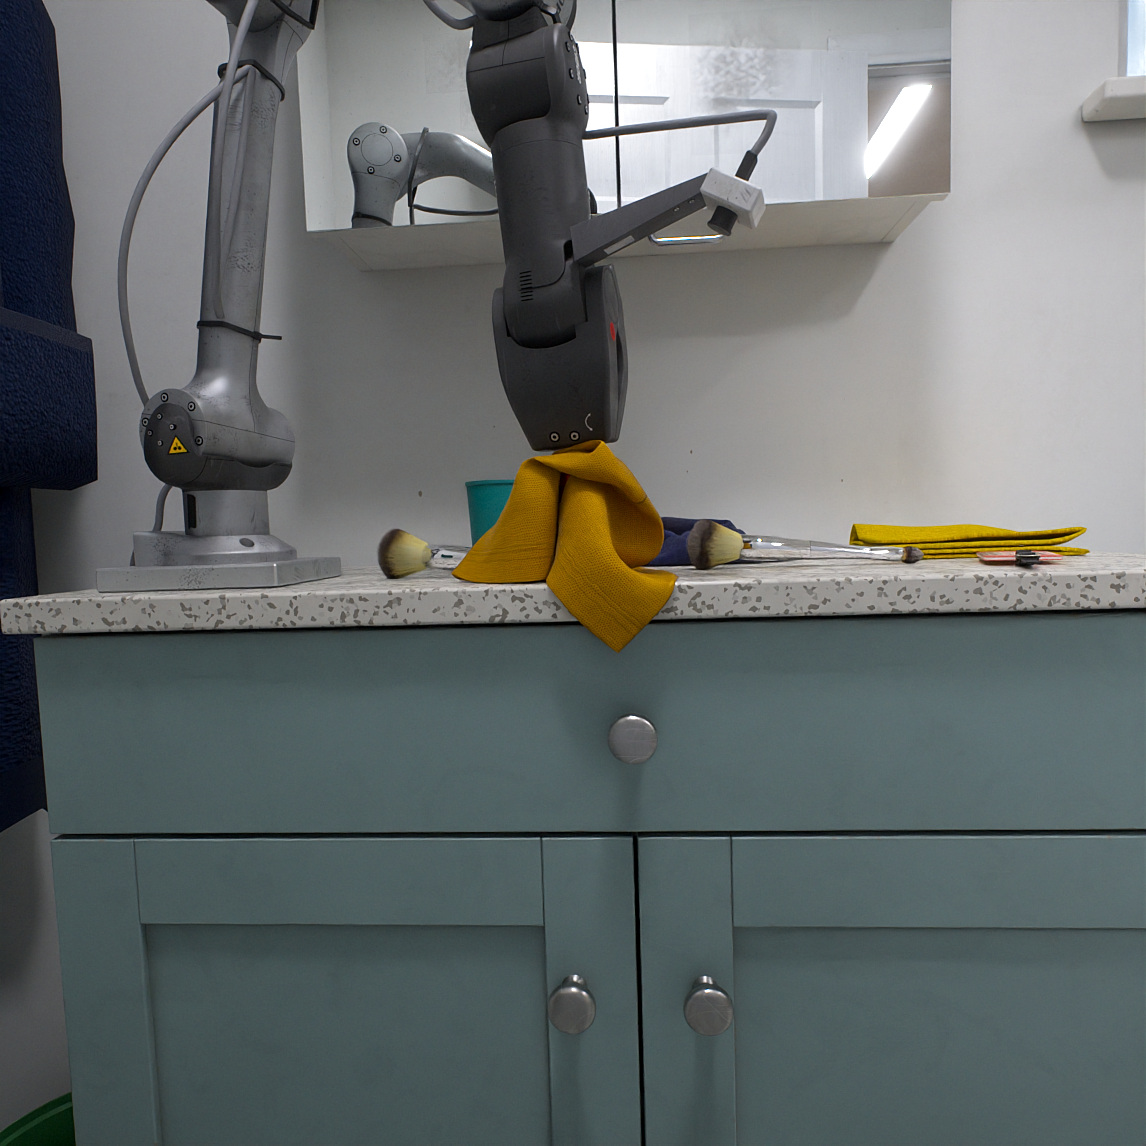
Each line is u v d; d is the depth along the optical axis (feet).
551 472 1.805
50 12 3.033
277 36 1.976
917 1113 1.808
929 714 1.713
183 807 1.849
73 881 1.883
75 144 3.066
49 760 1.864
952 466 2.932
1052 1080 1.780
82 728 1.852
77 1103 1.928
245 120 1.916
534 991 1.849
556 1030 1.828
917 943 1.777
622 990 1.810
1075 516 2.916
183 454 1.917
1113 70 2.790
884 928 1.780
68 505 3.181
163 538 2.012
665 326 2.965
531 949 1.841
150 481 3.150
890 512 2.961
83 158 3.068
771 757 1.744
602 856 1.789
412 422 3.059
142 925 1.891
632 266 2.956
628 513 1.914
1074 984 1.760
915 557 2.064
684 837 1.775
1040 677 1.691
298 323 3.060
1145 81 2.635
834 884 1.757
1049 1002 1.767
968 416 2.914
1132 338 2.854
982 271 2.872
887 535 2.681
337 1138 1.913
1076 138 2.815
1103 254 2.839
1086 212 2.832
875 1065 1.806
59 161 2.837
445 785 1.801
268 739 1.822
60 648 1.840
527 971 1.846
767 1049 1.821
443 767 1.798
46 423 2.511
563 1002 1.719
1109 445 2.888
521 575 1.772
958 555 2.250
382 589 1.746
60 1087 3.278
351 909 1.840
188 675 1.823
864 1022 1.800
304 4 1.998
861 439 2.947
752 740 1.744
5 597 2.560
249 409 2.069
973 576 1.647
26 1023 3.106
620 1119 1.835
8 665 2.580
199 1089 1.928
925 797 1.728
